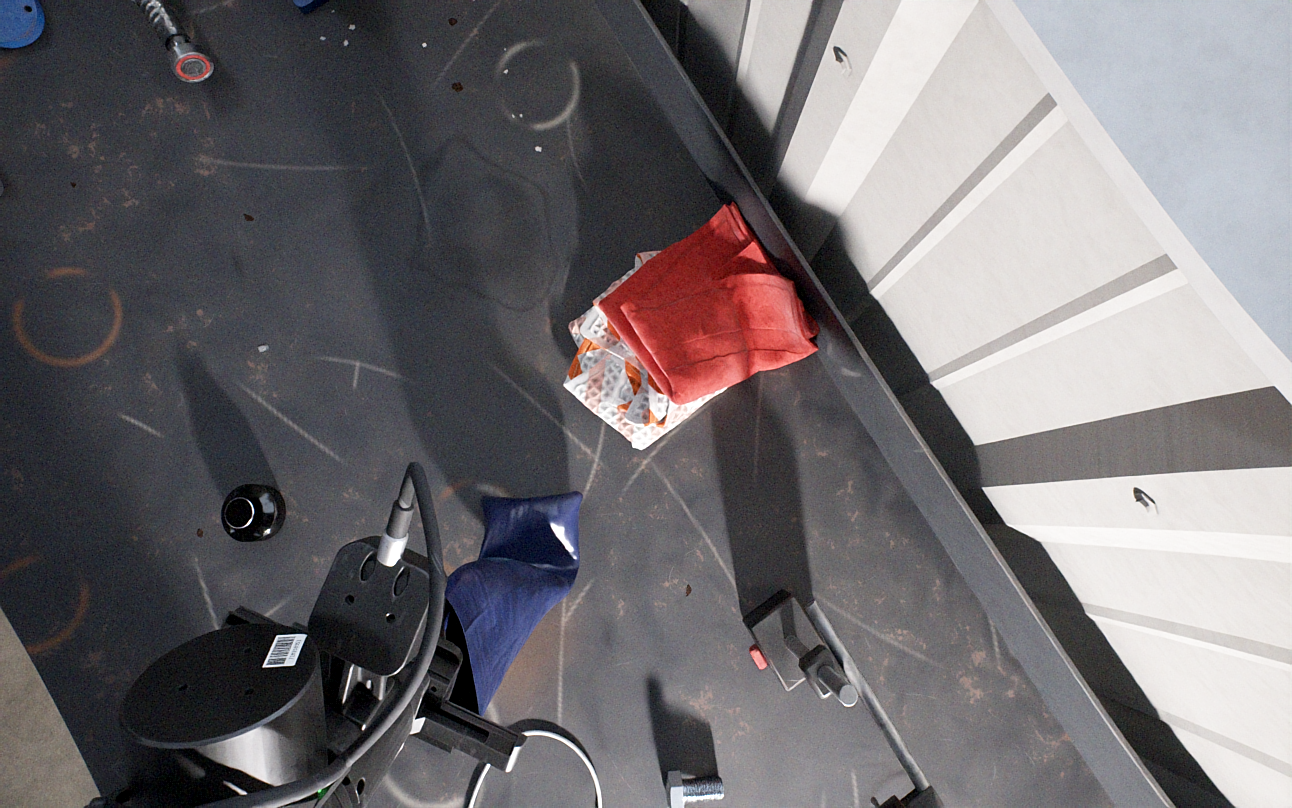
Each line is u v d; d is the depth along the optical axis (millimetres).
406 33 771
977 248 480
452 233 745
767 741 687
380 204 749
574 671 694
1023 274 452
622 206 749
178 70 725
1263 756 525
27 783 1509
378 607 331
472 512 712
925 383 650
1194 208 309
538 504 675
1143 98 315
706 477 715
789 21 538
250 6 774
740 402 724
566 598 702
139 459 719
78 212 748
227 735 254
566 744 687
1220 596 458
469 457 718
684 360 663
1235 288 305
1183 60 317
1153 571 503
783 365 716
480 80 765
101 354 731
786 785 682
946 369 604
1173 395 397
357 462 718
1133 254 368
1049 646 608
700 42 700
